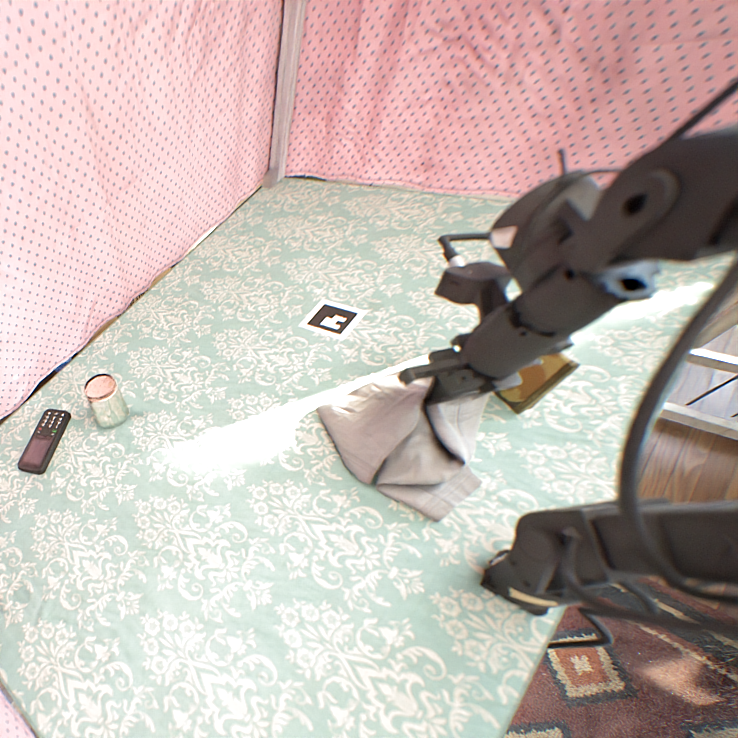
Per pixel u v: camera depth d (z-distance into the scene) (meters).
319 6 0.664
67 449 0.633
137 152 0.620
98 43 0.492
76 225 0.613
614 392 0.466
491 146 0.649
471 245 0.647
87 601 0.493
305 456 0.523
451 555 0.420
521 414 0.480
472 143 0.659
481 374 0.364
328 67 0.718
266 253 0.771
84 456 0.617
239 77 0.687
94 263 0.678
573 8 0.508
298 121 0.807
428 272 0.639
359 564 0.438
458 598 0.398
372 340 0.595
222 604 0.451
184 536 0.506
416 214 0.721
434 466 0.437
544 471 0.440
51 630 0.485
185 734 0.396
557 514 0.304
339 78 0.717
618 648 0.940
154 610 0.467
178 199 0.730
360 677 0.384
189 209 0.771
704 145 0.191
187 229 0.798
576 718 0.896
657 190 0.206
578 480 0.427
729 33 0.454
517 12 0.535
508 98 0.598
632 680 0.905
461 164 0.687
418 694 0.367
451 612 0.394
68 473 0.607
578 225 0.259
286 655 0.409
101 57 0.503
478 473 0.457
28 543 0.559
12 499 0.608
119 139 0.583
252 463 0.537
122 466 0.588
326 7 0.661
